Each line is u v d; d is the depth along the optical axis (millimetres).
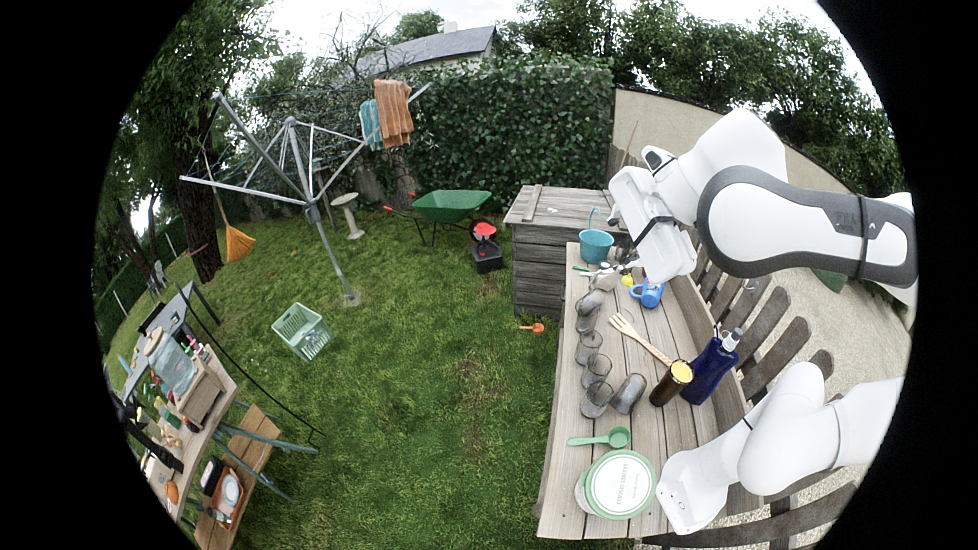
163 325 642
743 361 471
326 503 696
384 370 1480
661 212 316
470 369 1534
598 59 2133
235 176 4526
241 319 1824
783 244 100
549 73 2393
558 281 1618
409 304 2071
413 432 1162
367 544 555
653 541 466
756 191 112
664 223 312
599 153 2853
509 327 1828
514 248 1537
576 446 461
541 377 1448
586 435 480
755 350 435
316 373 1426
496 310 1984
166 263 4081
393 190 3934
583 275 985
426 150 3209
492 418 1236
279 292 2255
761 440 132
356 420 1179
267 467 727
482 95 2727
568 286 939
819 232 70
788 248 97
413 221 3589
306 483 754
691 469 283
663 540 418
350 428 1128
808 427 82
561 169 3052
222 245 4197
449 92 2644
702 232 173
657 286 787
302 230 3887
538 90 2528
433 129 3044
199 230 2160
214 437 336
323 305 2066
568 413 534
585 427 498
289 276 2515
